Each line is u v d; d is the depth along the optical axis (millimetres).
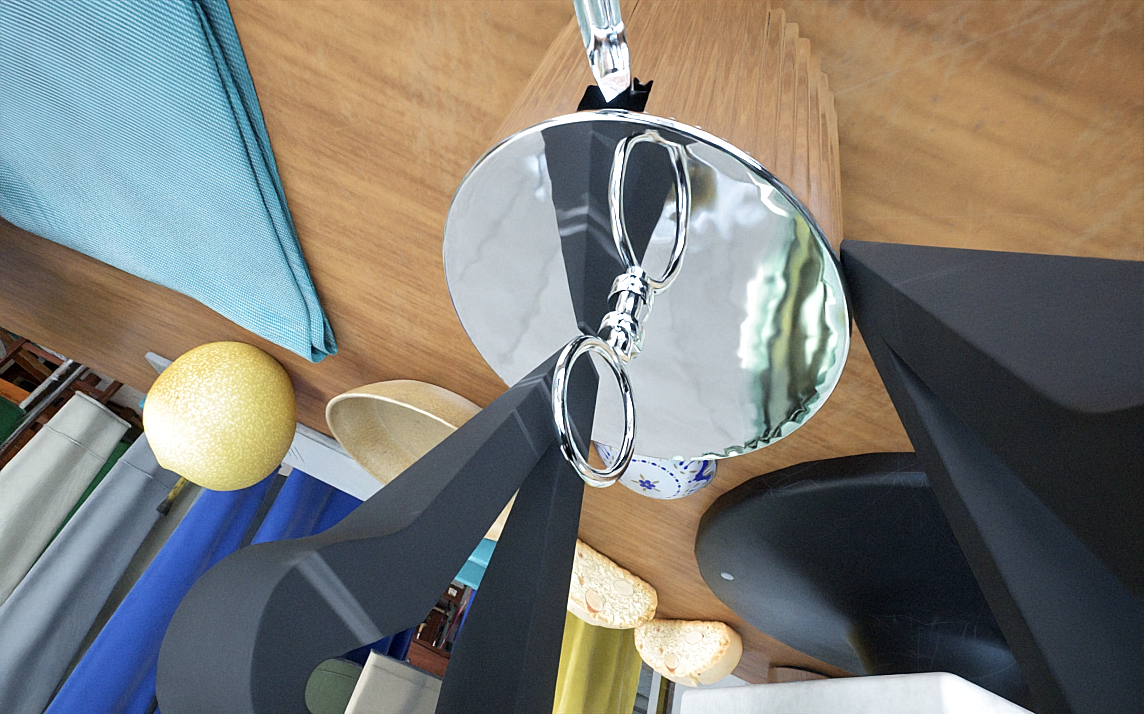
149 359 379
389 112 144
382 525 62
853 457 180
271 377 289
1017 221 107
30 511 589
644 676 4861
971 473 55
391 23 124
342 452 378
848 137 106
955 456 56
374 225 182
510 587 81
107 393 3363
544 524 83
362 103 145
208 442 258
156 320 331
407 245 184
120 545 598
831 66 98
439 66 128
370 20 125
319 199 183
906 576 193
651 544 310
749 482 216
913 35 91
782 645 363
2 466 2844
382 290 211
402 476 75
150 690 553
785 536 214
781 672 388
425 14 119
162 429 255
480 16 115
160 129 177
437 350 231
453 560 64
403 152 153
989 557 51
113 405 4274
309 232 200
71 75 173
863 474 175
